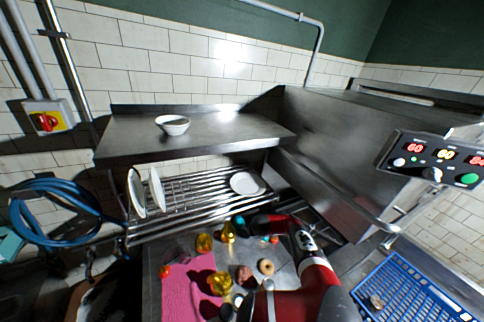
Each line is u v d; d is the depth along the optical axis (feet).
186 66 2.218
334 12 2.805
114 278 3.451
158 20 1.866
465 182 1.371
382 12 3.279
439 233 3.072
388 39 3.345
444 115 1.965
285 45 2.706
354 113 1.973
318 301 0.993
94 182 2.434
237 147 1.852
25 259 2.546
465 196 2.747
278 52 2.712
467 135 1.811
